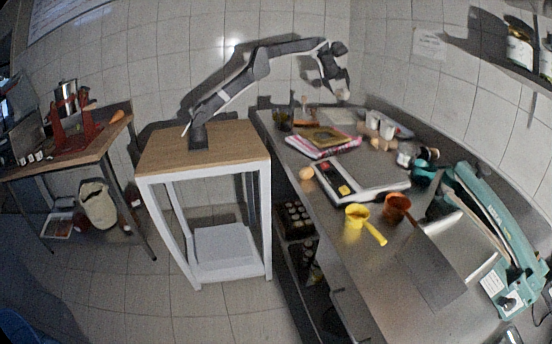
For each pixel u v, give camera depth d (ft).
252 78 2.496
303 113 3.778
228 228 4.284
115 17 2.641
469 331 0.681
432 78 2.577
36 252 3.026
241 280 4.087
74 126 3.576
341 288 1.534
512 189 1.530
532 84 0.823
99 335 2.048
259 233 5.241
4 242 2.301
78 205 4.381
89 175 4.437
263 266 3.915
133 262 4.041
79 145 2.683
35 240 3.370
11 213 3.646
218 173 2.435
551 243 0.804
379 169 2.066
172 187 3.657
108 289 3.200
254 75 2.445
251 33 3.848
